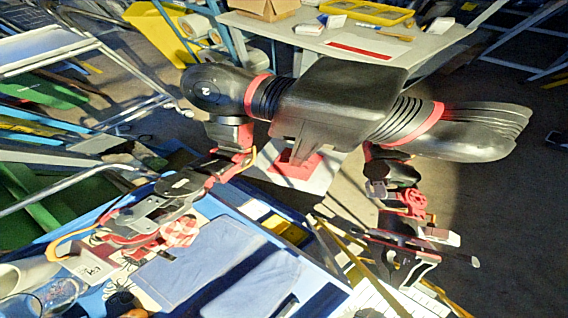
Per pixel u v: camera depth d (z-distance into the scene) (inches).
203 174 10.73
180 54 70.89
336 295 13.20
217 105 8.52
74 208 33.45
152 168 36.12
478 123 6.28
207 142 58.46
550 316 35.39
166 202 8.74
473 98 66.78
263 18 33.45
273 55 58.31
